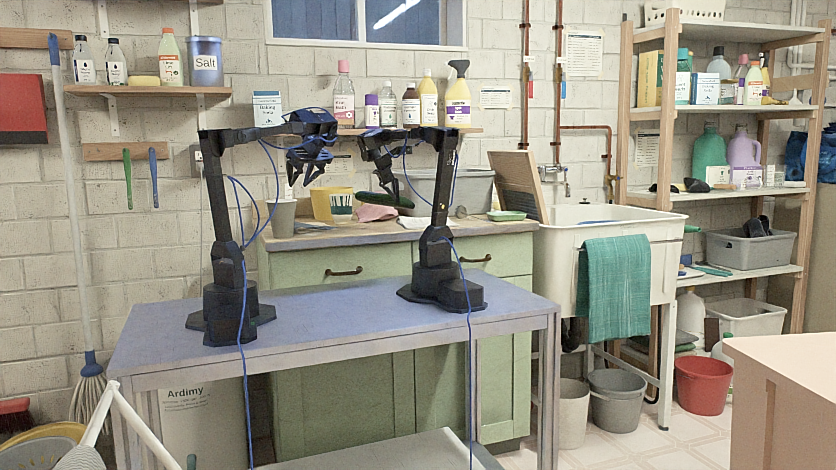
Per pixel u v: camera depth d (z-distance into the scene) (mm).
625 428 2230
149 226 2016
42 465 1708
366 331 1257
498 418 2012
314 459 1641
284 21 5616
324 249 1700
